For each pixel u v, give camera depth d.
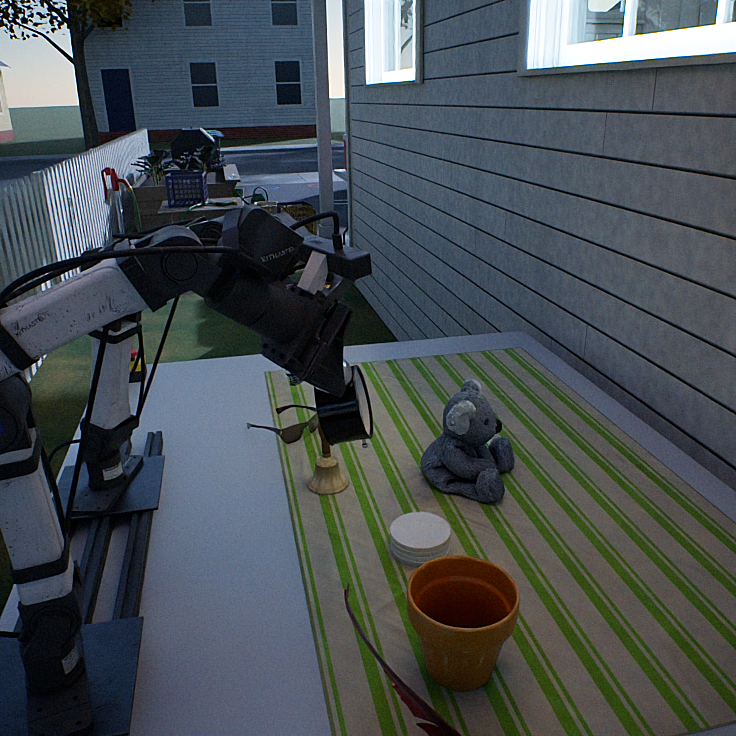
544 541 1.151
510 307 2.467
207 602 1.028
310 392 1.752
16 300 3.534
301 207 7.619
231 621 0.990
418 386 1.774
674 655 0.909
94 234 5.838
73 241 4.996
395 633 0.961
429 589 0.908
